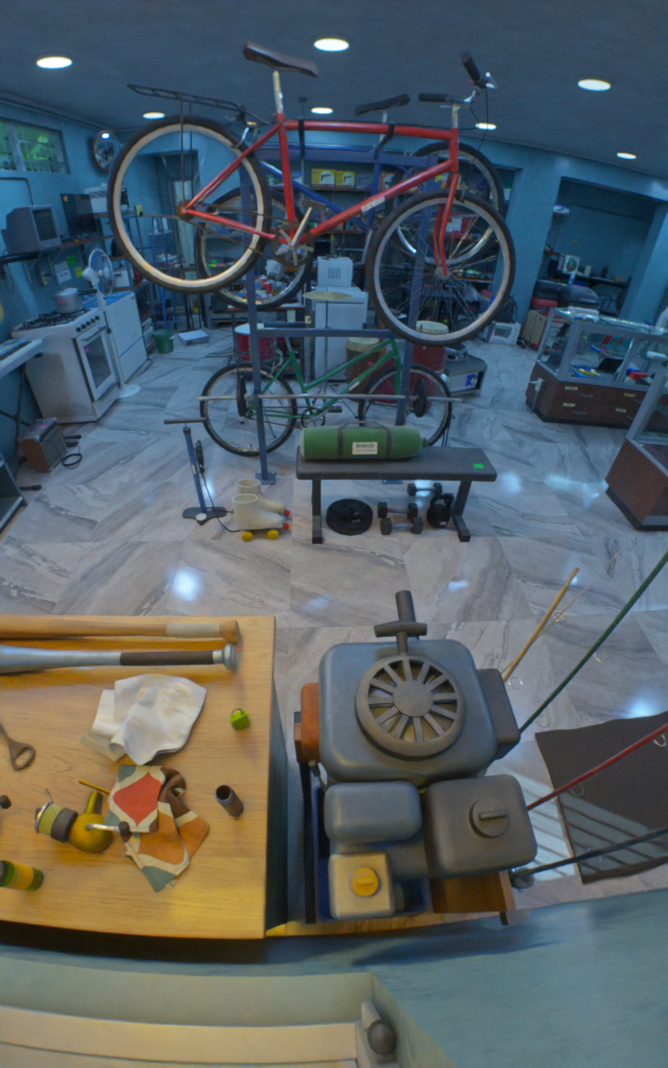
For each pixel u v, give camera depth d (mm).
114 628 763
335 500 2541
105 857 511
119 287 3965
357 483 2681
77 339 2779
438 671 557
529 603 1988
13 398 2863
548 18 1358
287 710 1566
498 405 3747
